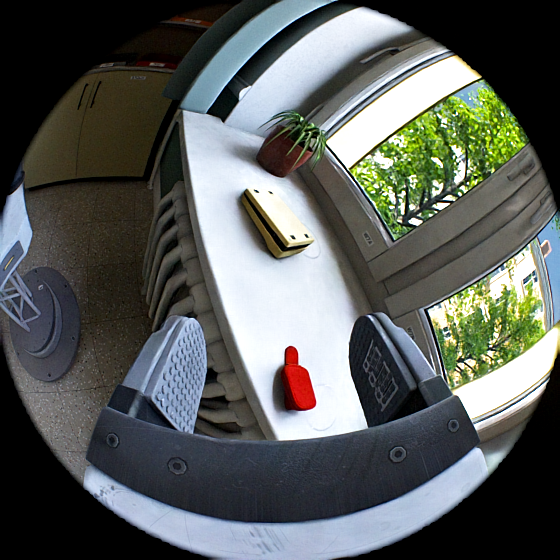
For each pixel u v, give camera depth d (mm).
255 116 490
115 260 839
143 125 715
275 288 306
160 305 488
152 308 625
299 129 381
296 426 217
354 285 471
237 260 284
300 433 214
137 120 658
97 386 532
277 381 235
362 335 87
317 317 336
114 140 674
